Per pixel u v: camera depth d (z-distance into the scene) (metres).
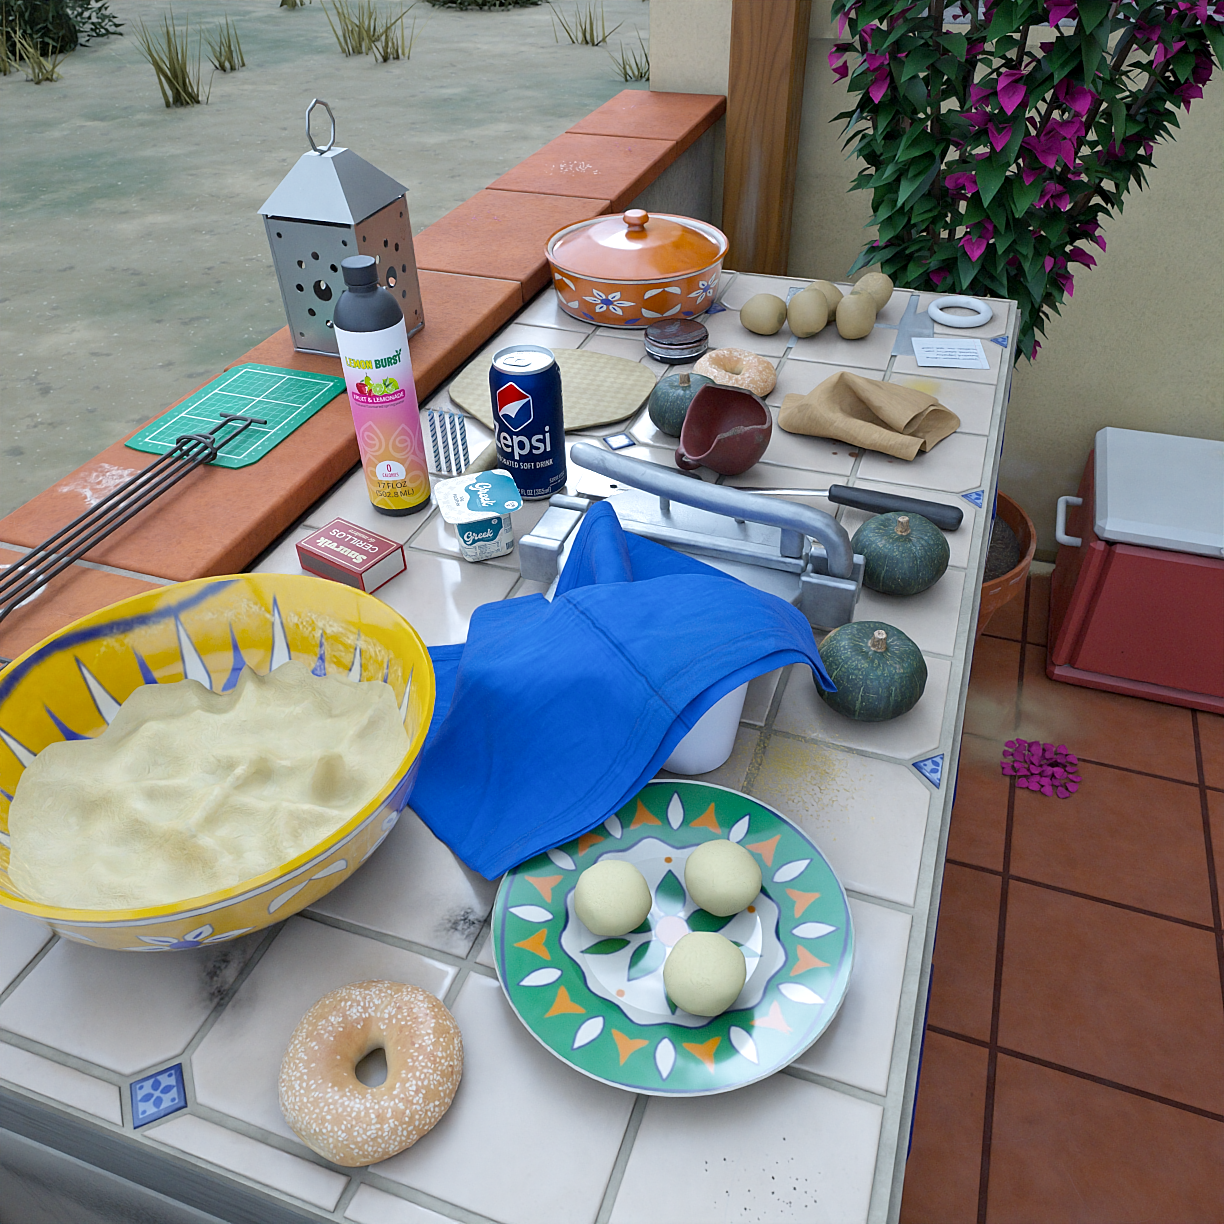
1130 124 1.302
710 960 0.496
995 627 2.057
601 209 1.402
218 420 0.949
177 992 0.534
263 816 0.582
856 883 0.576
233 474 0.878
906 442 0.910
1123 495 1.755
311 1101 0.461
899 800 0.622
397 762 0.600
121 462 0.897
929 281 1.428
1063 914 1.541
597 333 1.161
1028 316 1.438
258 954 0.552
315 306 1.023
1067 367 1.963
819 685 0.667
